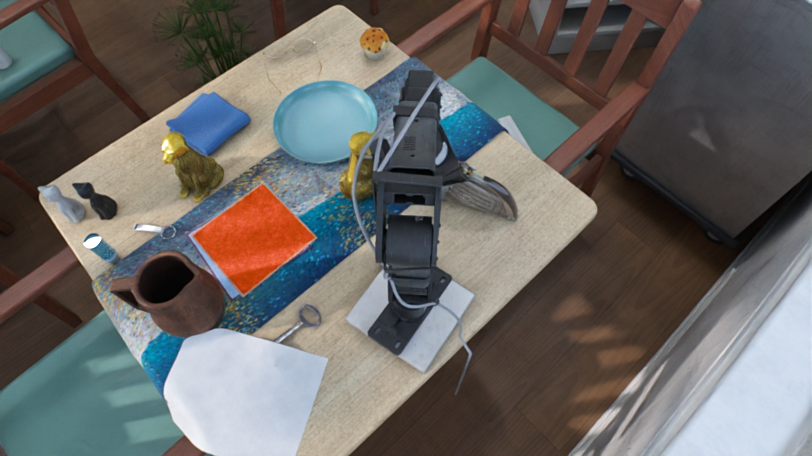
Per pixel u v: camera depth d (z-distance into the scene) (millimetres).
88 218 1171
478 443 1630
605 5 1382
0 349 1785
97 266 1116
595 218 1992
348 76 1355
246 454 940
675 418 893
